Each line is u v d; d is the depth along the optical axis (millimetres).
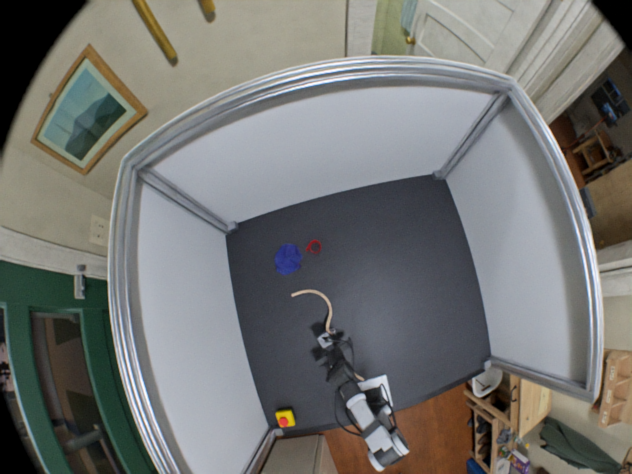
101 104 199
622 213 745
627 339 270
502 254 683
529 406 775
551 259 440
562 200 351
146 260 397
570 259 363
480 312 865
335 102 441
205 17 195
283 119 452
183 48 242
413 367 839
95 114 205
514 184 528
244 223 920
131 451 344
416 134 628
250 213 880
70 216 309
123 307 271
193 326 548
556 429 631
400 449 390
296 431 807
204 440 405
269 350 851
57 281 247
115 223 285
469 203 819
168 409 335
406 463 1464
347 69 317
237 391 679
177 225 556
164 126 307
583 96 1288
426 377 833
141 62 198
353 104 459
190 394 435
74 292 324
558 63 267
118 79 184
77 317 903
